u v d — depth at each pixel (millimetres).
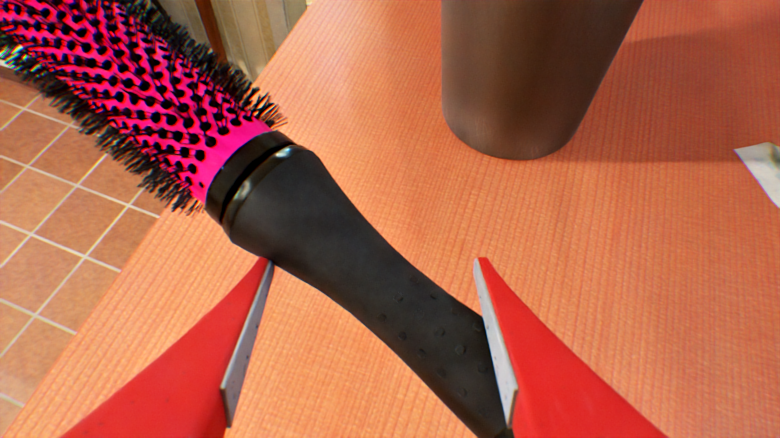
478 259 198
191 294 521
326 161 615
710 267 544
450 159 619
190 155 186
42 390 469
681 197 592
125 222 1653
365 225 194
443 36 538
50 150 1809
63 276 1549
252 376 477
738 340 501
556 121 559
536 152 604
